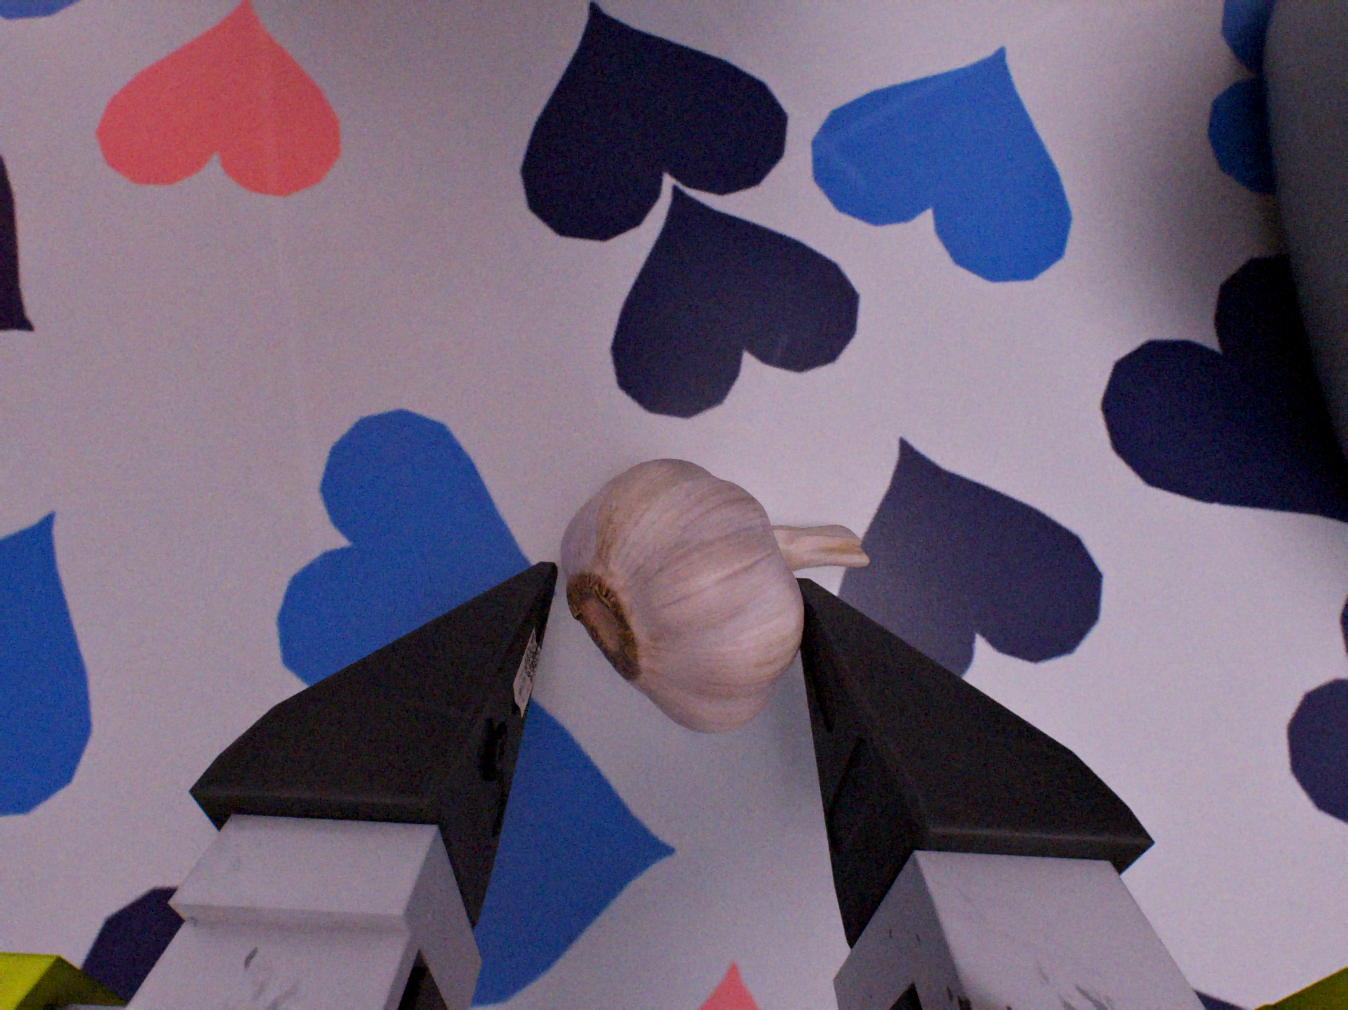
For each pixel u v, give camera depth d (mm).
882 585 132
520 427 134
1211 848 127
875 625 95
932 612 131
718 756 127
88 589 128
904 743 66
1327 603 134
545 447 134
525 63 146
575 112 144
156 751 124
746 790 126
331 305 137
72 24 144
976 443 136
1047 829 55
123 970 119
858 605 131
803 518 133
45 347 134
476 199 141
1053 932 51
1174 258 143
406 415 134
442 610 129
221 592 128
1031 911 52
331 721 62
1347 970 51
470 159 142
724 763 126
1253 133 148
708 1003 120
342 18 146
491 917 121
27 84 142
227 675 126
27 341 134
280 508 131
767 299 140
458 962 65
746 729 127
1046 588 133
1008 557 133
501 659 77
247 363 135
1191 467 137
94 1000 59
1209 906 125
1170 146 147
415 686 70
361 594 129
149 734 124
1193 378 140
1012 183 145
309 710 64
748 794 126
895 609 131
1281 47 135
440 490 132
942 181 144
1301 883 126
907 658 85
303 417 133
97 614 127
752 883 124
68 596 127
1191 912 125
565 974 121
